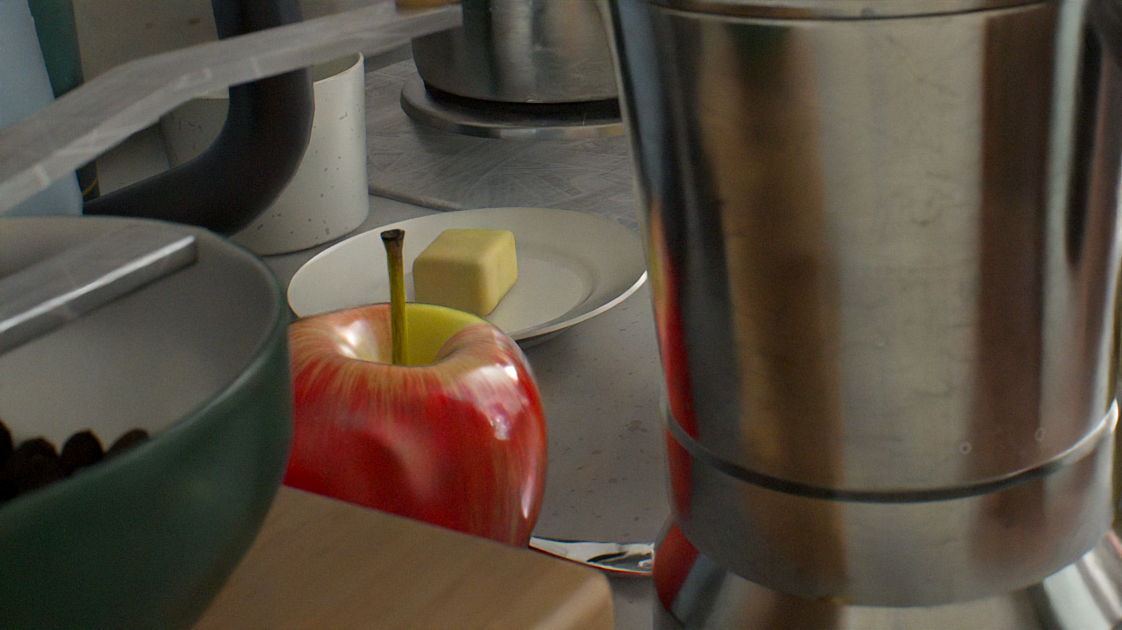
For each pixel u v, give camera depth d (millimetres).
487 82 690
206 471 163
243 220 449
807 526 266
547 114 689
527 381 356
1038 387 263
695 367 274
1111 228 267
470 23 688
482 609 199
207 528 164
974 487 265
